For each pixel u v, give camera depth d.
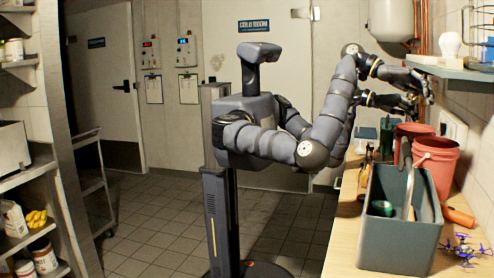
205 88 1.258
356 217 0.953
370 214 0.949
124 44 3.392
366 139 2.393
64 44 5.556
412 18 1.980
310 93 2.845
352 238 0.845
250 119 1.115
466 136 1.023
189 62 3.197
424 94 0.795
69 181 1.699
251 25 2.850
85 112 3.894
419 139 1.076
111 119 3.757
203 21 2.998
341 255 0.776
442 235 0.798
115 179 3.723
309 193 3.184
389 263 0.672
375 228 0.666
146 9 3.262
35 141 1.635
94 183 2.324
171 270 2.097
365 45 2.617
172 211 2.935
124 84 3.524
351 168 1.349
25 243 1.458
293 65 2.826
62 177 1.648
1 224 1.517
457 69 0.800
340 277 0.693
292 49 2.787
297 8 2.646
